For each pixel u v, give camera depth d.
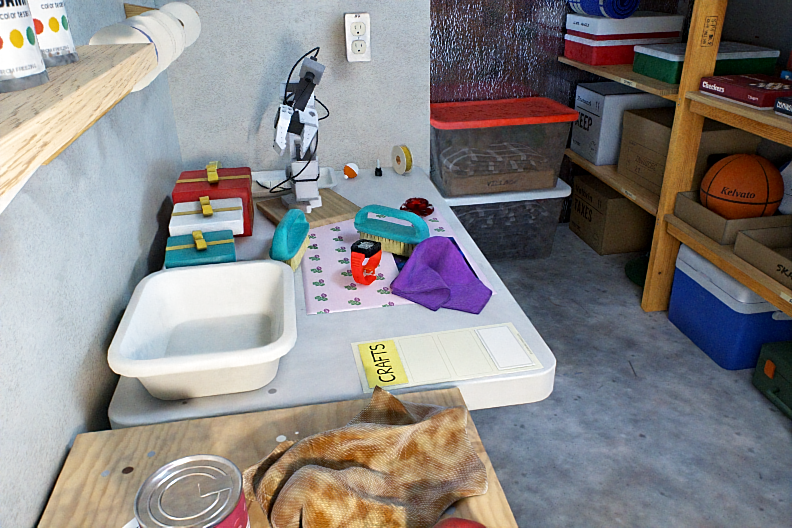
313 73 1.006
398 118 1.568
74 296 0.743
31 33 0.332
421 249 1.007
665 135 2.242
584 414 1.835
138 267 1.038
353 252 0.987
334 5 1.430
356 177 1.528
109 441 0.667
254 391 0.772
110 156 0.940
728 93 1.830
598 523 1.482
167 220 1.296
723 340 1.994
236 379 0.750
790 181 1.986
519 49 2.713
